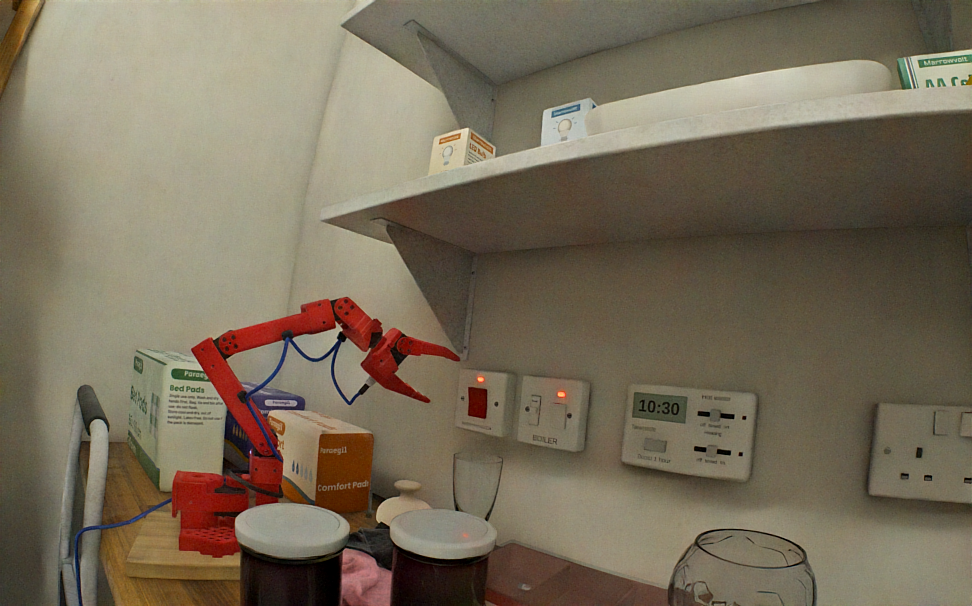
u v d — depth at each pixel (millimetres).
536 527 556
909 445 305
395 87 918
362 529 522
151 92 763
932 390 315
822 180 301
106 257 722
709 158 307
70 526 603
